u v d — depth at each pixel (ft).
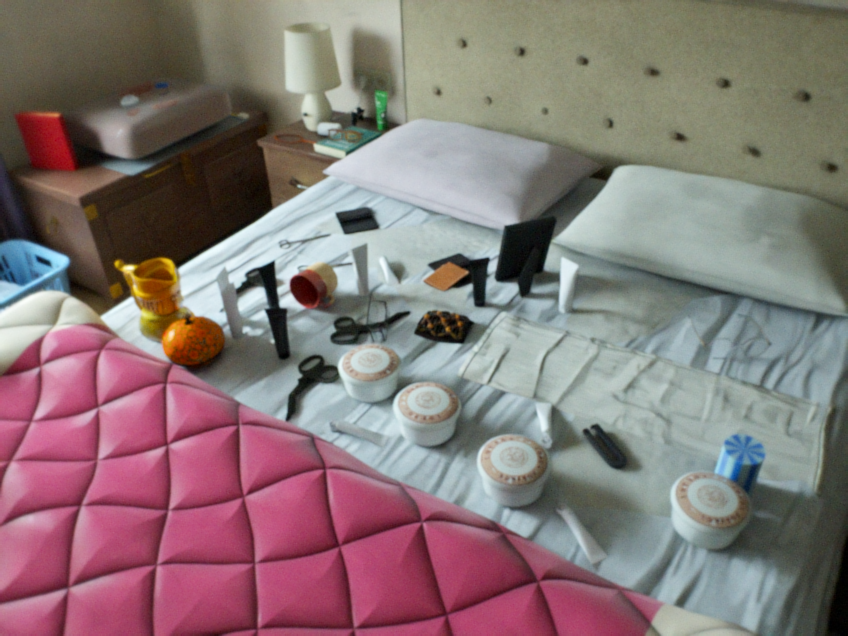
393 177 6.634
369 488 3.510
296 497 3.511
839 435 4.244
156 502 3.649
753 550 3.603
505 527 3.569
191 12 9.901
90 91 9.833
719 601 3.388
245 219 10.217
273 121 10.096
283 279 5.864
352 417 4.520
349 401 4.642
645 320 5.241
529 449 3.939
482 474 3.854
